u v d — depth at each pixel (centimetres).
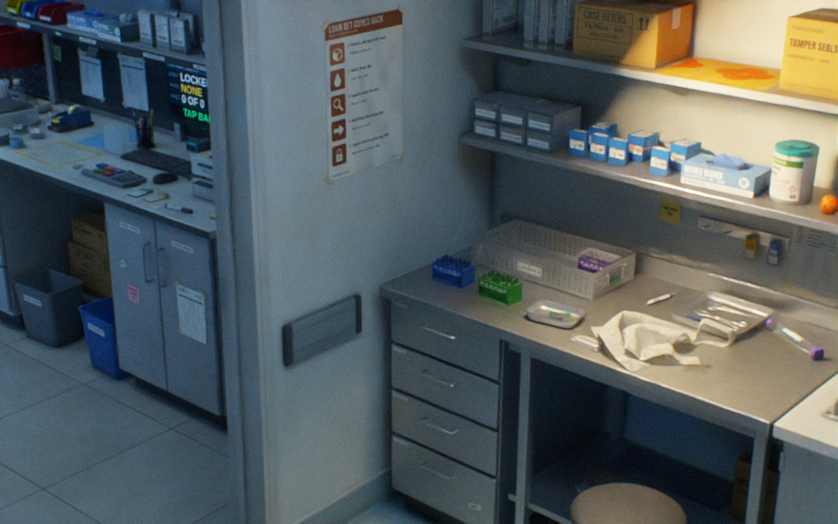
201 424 529.9
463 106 452.9
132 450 510.1
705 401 357.8
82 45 625.4
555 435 449.5
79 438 519.0
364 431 456.4
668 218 431.6
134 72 603.5
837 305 400.0
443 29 433.6
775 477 402.5
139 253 520.2
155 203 510.8
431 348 428.8
